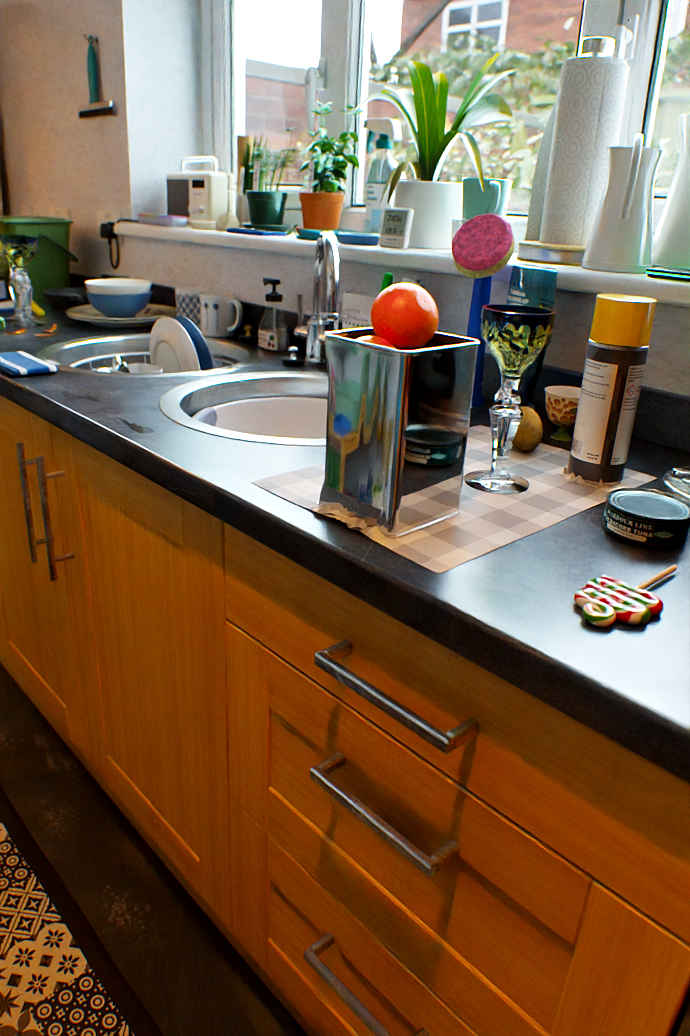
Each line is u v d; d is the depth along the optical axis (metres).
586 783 0.562
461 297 1.272
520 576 0.657
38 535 1.392
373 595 0.667
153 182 2.029
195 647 1.000
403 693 0.699
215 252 1.771
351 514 0.747
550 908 0.620
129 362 1.671
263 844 0.989
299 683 0.828
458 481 0.760
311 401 1.342
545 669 0.541
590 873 0.579
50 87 2.205
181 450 0.938
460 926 0.724
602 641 0.562
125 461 0.981
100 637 1.273
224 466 0.890
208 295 1.655
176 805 1.197
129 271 2.099
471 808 0.665
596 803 0.559
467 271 1.116
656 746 0.486
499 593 0.626
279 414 1.343
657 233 1.110
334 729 0.798
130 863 1.438
